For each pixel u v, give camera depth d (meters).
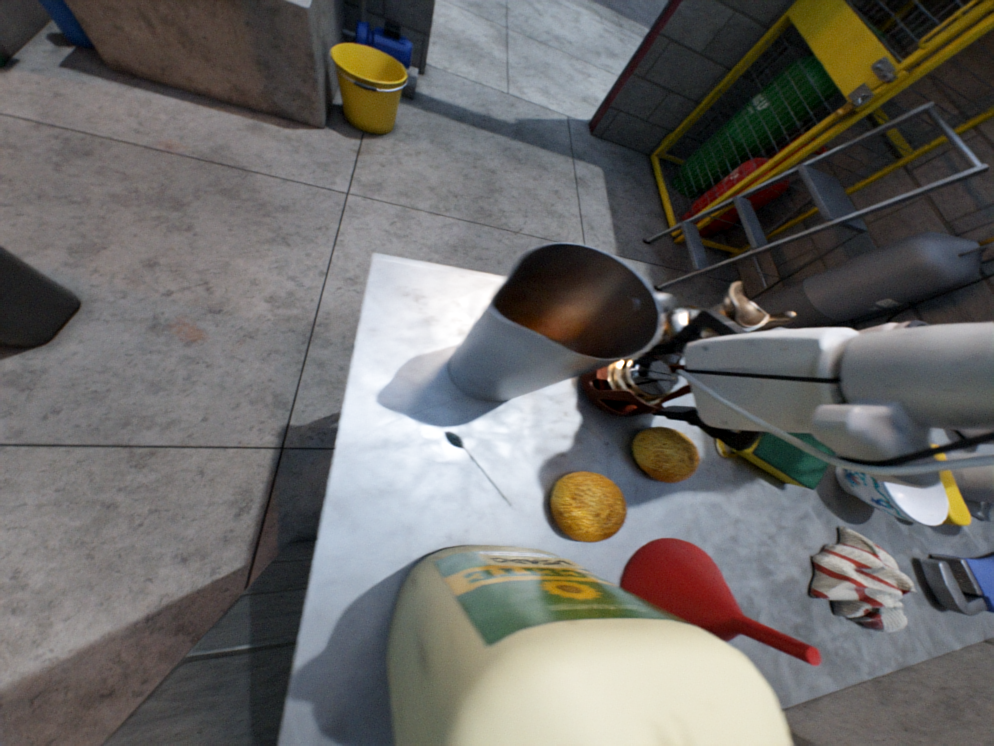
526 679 0.115
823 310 1.488
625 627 0.143
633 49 3.096
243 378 1.035
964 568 0.426
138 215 1.118
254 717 0.297
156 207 1.147
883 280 1.296
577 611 0.154
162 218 1.140
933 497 0.421
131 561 0.808
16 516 0.776
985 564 0.438
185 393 0.972
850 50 1.337
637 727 0.108
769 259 2.030
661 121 2.177
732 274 2.171
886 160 1.520
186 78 1.318
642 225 2.052
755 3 1.611
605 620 0.148
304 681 0.214
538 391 0.352
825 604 0.367
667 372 0.346
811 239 1.839
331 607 0.232
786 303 1.587
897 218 1.530
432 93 1.879
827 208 1.346
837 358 0.207
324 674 0.218
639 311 0.221
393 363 0.313
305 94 1.375
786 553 0.377
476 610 0.160
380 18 1.672
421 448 0.292
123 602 0.779
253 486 0.940
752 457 0.391
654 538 0.331
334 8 1.395
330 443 1.044
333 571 0.240
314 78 1.317
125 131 1.215
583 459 0.339
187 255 1.120
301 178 1.382
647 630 0.143
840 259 1.705
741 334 0.263
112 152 1.170
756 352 0.244
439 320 0.347
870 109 1.288
